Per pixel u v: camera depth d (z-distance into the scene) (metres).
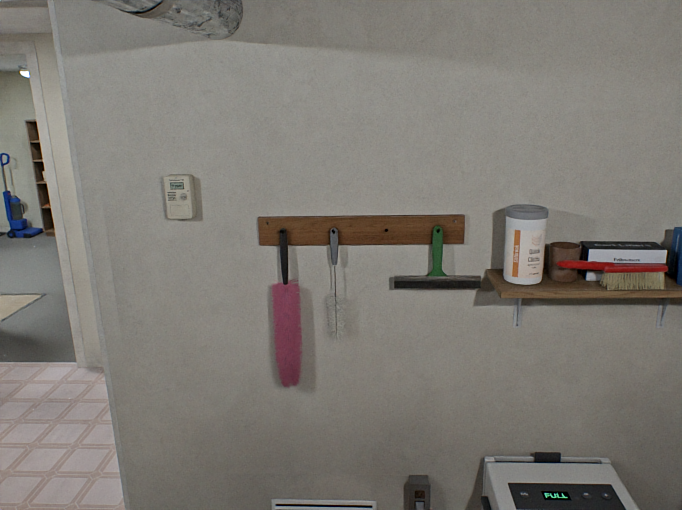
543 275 1.585
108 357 1.804
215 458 1.887
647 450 1.796
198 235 1.678
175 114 1.584
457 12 1.475
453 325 1.714
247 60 1.535
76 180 1.651
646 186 1.571
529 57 1.496
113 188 1.652
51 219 7.510
